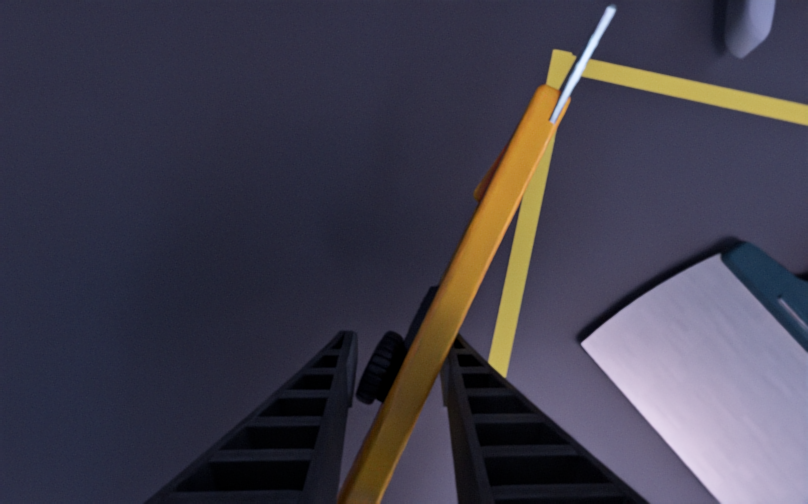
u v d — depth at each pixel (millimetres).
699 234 274
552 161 280
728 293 261
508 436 87
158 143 285
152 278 278
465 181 279
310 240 278
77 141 287
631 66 284
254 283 276
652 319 260
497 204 112
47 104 289
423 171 281
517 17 289
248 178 282
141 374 272
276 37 290
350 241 277
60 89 290
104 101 289
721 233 273
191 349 273
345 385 104
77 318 276
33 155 286
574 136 281
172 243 279
